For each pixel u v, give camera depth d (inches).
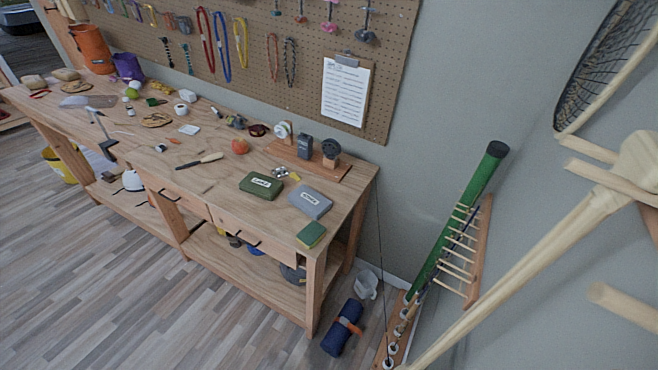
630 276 12.35
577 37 29.59
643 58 16.74
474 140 40.98
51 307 60.28
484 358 22.71
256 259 65.15
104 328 58.32
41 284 63.57
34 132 102.86
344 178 47.88
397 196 54.37
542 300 18.07
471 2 31.90
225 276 63.38
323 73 44.46
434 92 39.65
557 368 14.34
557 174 23.60
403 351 58.46
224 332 60.02
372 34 36.19
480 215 41.69
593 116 21.72
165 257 71.49
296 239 37.02
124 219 78.76
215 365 55.46
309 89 48.19
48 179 86.85
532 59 32.35
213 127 55.24
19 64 140.79
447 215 51.38
